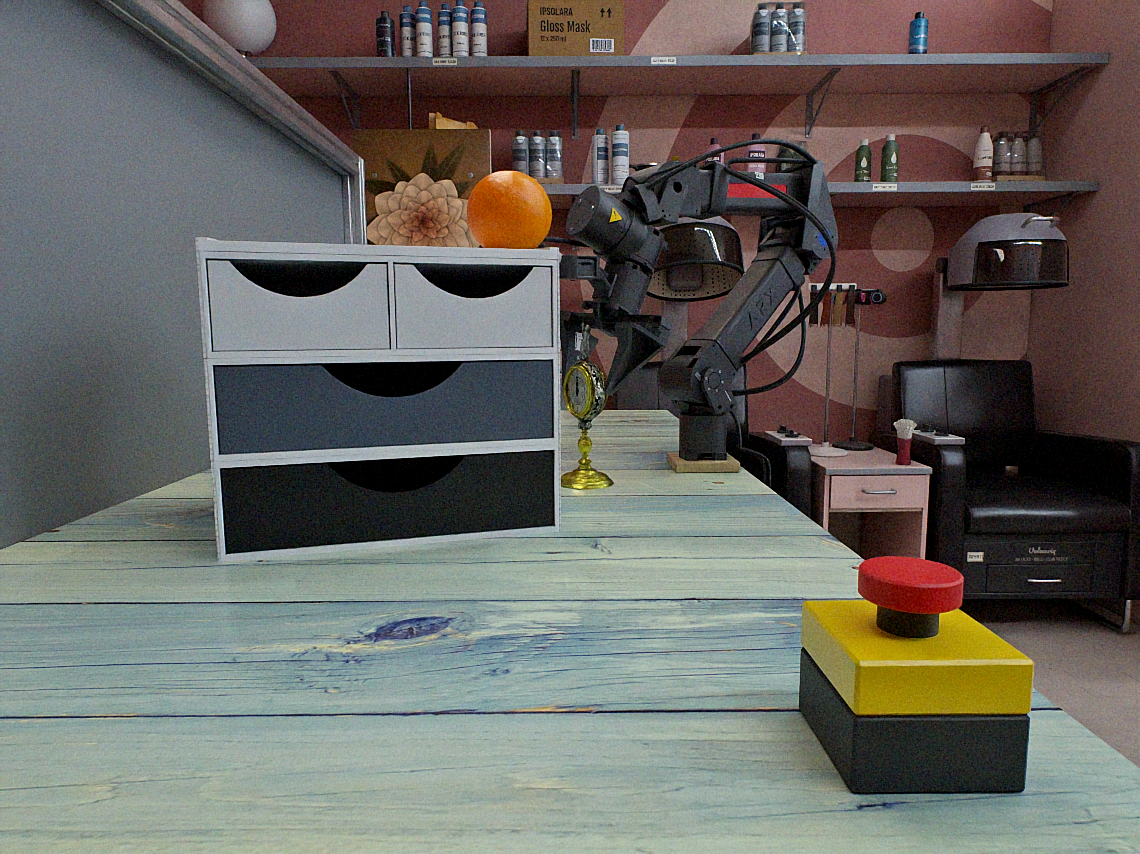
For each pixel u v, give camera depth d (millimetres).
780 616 480
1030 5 2968
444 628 464
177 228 939
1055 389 2961
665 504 792
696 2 2961
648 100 3007
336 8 2957
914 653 295
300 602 510
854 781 294
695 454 974
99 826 280
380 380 856
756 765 316
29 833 276
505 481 668
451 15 2772
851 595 517
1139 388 2530
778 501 803
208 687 389
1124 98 2590
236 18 2691
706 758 321
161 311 900
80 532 695
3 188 648
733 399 964
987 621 2586
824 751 326
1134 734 1862
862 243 3084
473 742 335
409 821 281
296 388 606
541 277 655
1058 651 2342
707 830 275
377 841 270
